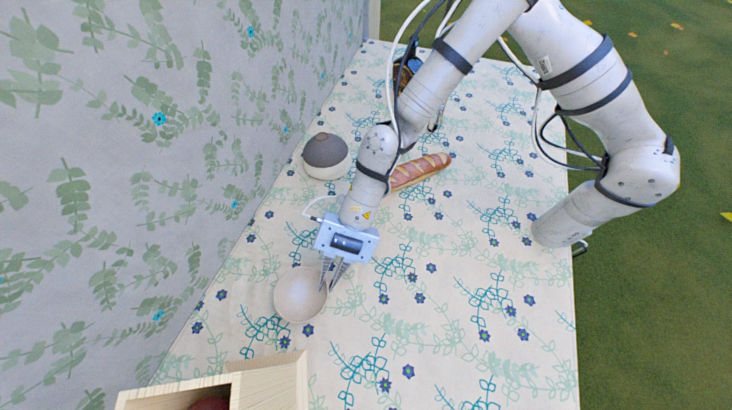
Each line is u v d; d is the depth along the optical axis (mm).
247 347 602
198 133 511
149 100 408
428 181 827
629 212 514
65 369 402
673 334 1236
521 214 761
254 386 350
